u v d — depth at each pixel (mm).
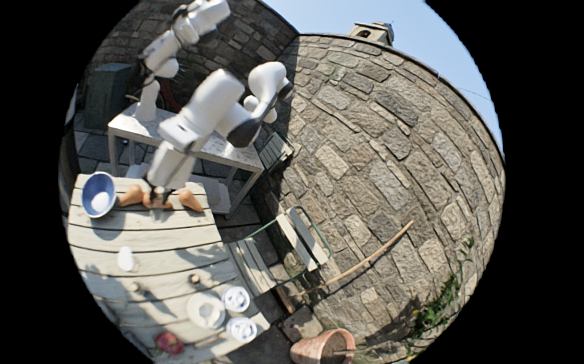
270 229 1534
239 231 1338
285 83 539
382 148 850
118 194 248
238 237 1276
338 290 895
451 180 425
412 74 594
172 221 380
